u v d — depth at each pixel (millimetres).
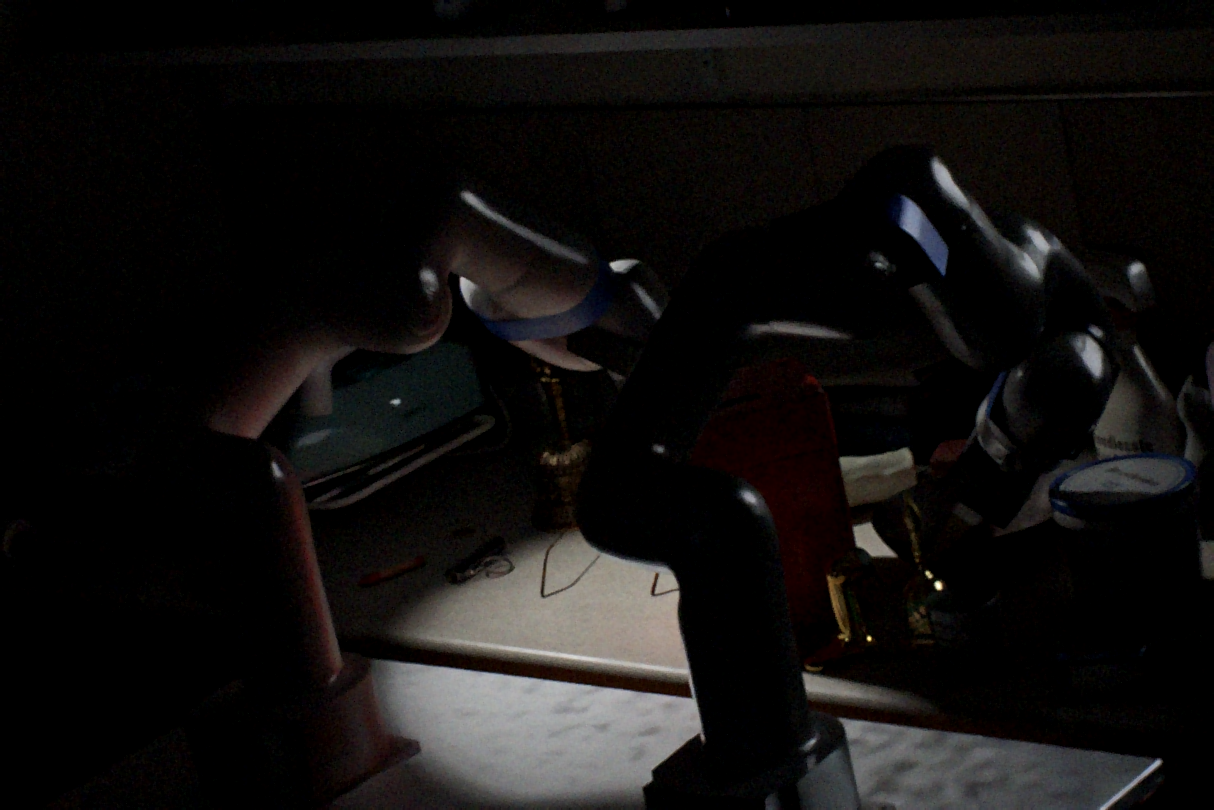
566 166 3577
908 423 3157
